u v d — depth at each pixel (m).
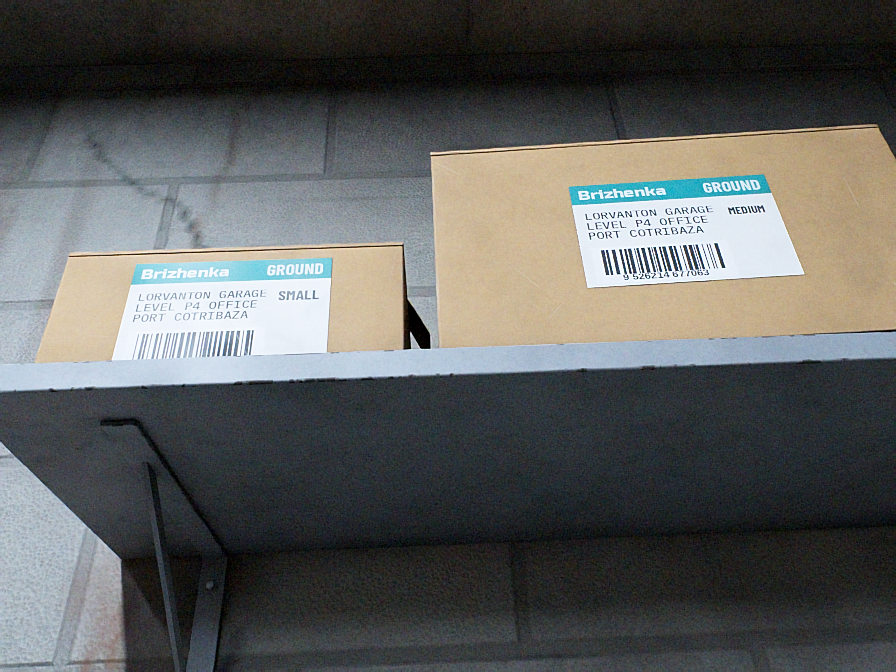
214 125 1.083
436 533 0.699
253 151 1.051
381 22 1.126
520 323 0.516
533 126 1.080
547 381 0.492
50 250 0.946
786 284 0.526
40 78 1.146
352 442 0.548
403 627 0.684
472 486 0.619
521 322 0.517
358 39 1.147
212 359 0.489
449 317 0.522
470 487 0.620
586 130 1.075
